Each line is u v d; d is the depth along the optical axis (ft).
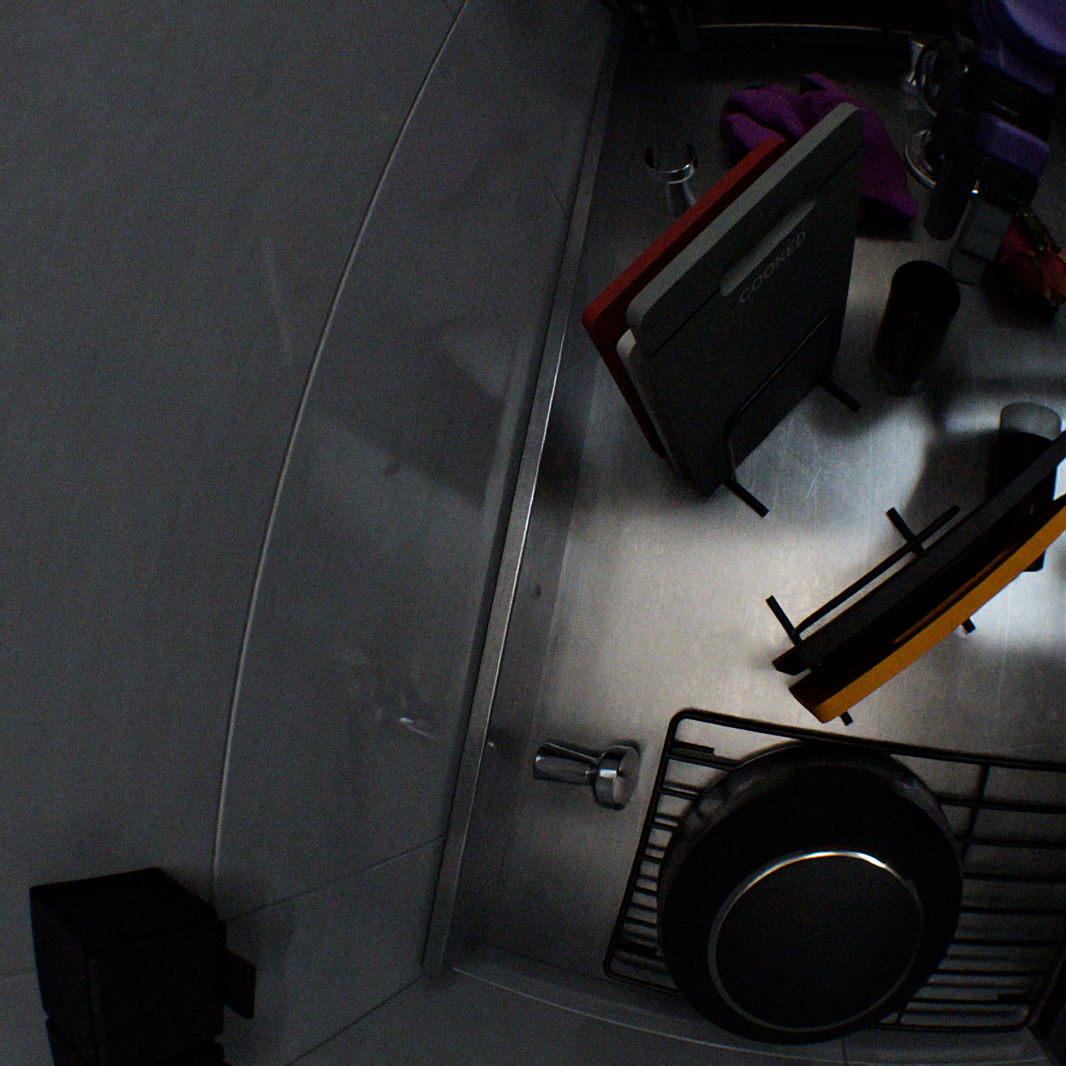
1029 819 1.247
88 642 0.635
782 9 2.183
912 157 1.790
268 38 0.707
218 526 0.831
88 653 0.635
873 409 1.717
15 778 0.522
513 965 1.680
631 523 1.927
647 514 1.914
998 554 0.897
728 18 2.279
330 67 0.845
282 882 0.981
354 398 1.084
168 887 0.665
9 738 0.521
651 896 1.619
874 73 1.949
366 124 0.967
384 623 1.250
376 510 1.187
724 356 1.181
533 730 1.883
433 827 1.521
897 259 1.775
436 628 1.448
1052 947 1.073
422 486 1.329
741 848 1.212
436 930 1.500
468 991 1.473
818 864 1.087
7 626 0.527
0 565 0.517
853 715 1.548
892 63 1.925
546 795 1.816
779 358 1.410
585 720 1.832
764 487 1.798
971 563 1.141
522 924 1.730
